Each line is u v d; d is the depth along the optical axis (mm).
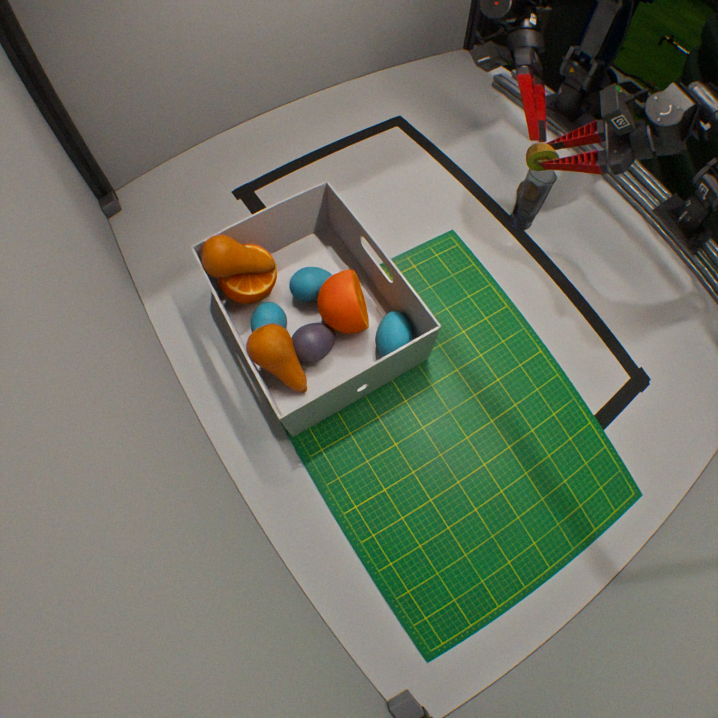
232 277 660
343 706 348
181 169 859
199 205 817
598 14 608
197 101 788
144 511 273
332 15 766
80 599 145
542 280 750
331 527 604
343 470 631
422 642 539
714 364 690
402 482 624
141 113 726
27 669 89
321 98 942
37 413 202
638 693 287
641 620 404
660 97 402
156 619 193
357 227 660
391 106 928
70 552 161
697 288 754
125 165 809
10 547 122
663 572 461
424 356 666
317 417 627
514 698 438
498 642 537
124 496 256
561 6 1302
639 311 730
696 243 743
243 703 204
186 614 228
